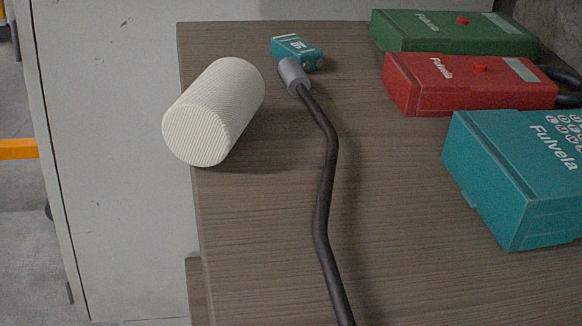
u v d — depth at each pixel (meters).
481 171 0.340
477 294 0.291
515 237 0.311
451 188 0.366
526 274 0.305
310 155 0.383
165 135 0.352
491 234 0.331
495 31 0.533
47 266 1.056
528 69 0.466
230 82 0.364
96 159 0.671
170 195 0.726
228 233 0.315
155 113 0.652
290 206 0.339
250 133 0.399
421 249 0.317
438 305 0.283
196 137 0.346
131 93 0.630
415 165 0.384
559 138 0.353
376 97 0.458
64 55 0.585
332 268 0.275
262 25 0.561
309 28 0.564
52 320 0.953
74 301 0.809
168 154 0.689
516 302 0.287
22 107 1.518
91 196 0.701
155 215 0.741
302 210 0.337
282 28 0.559
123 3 0.566
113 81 0.616
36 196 1.220
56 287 1.016
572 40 0.563
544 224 0.311
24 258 1.065
